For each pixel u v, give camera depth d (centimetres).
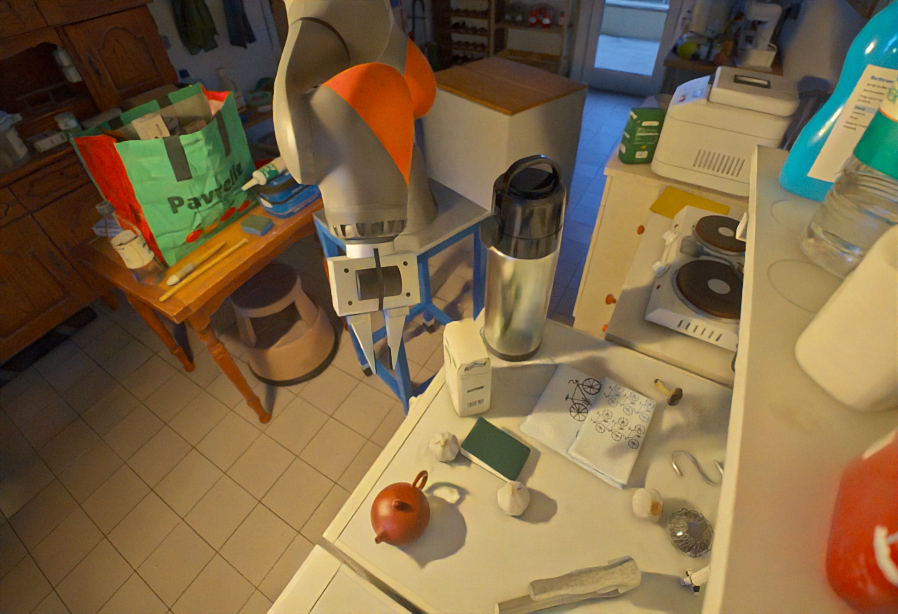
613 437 70.5
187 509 144.2
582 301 182.3
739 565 18.3
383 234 48.7
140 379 185.8
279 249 145.0
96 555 132.7
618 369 82.2
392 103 44.9
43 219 172.8
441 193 131.0
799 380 25.3
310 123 42.9
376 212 47.1
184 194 115.8
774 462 21.7
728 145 115.5
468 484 67.2
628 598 54.8
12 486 149.5
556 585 47.1
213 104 125.4
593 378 79.9
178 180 111.6
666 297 87.1
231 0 245.5
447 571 58.2
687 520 58.0
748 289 32.1
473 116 215.5
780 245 35.1
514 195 59.8
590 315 185.0
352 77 43.9
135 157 102.1
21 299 174.8
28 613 119.7
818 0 173.7
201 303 117.6
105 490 148.9
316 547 61.5
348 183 45.7
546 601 54.2
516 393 79.2
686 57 217.2
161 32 227.8
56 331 198.6
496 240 64.7
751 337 28.0
